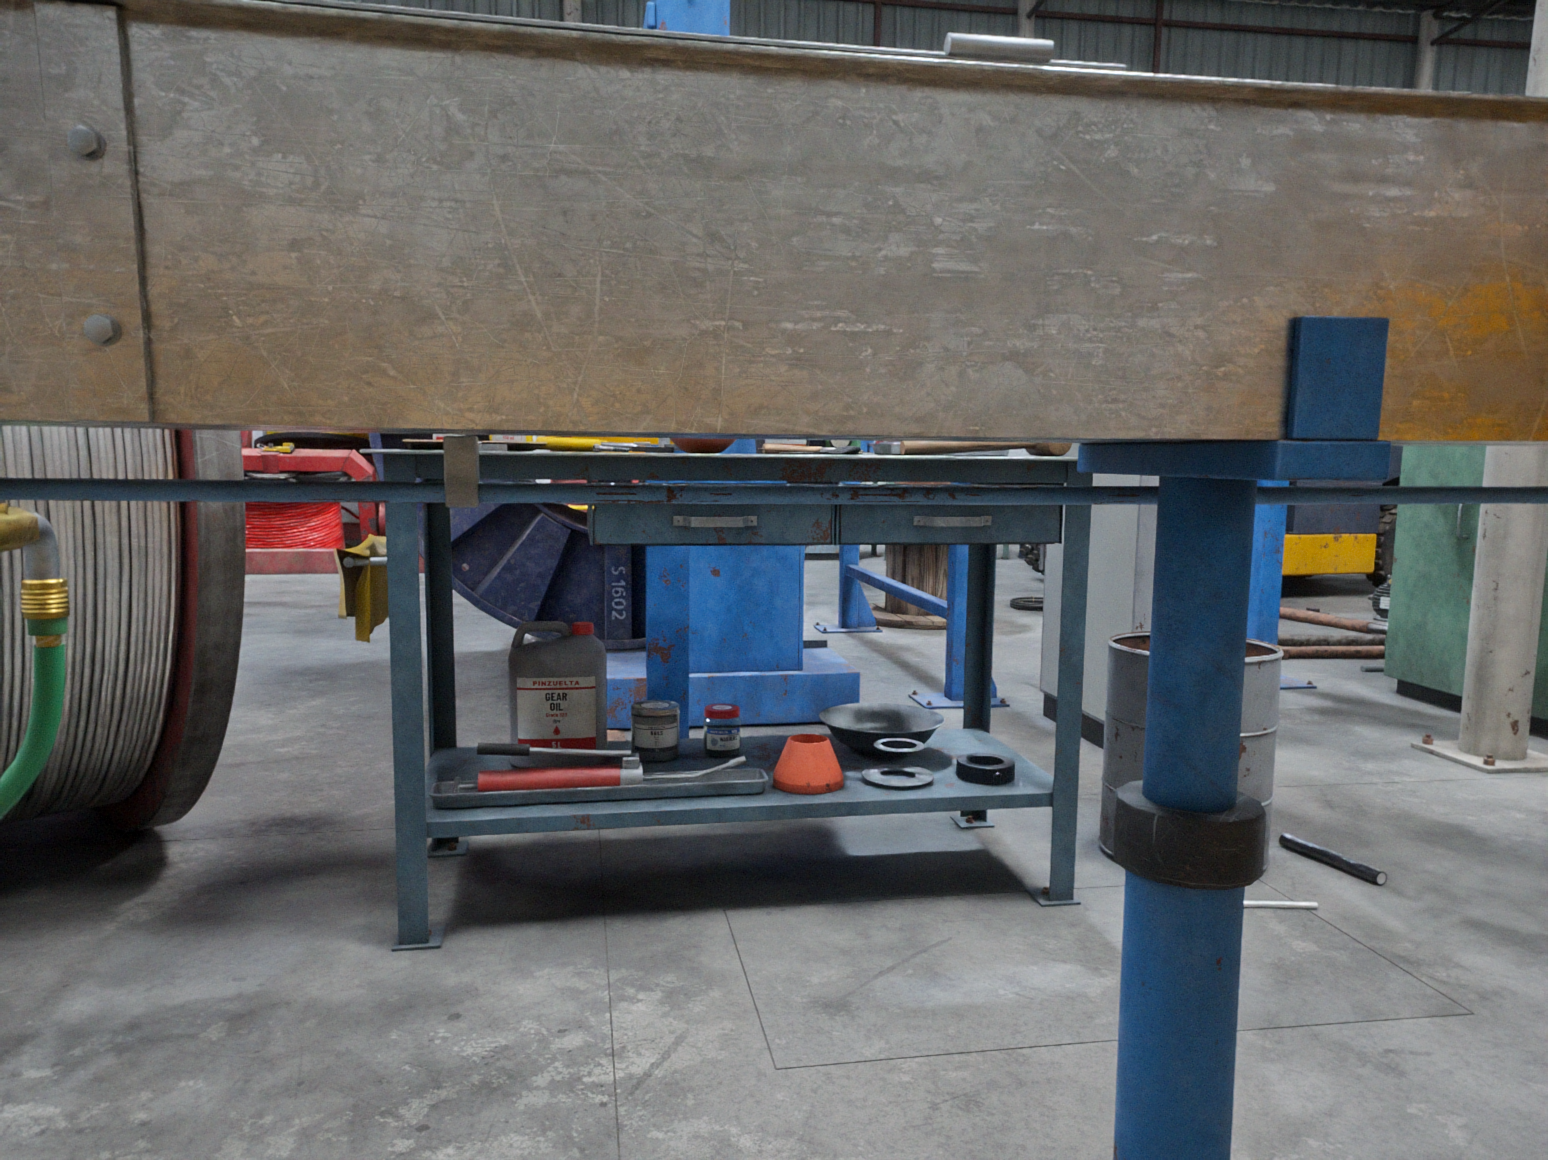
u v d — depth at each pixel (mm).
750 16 11183
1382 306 713
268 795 2762
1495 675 3148
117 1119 1446
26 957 1896
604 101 613
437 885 2200
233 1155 1371
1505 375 735
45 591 934
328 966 1858
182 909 2086
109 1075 1545
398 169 599
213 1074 1544
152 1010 1718
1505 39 12672
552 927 2010
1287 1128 1447
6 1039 1640
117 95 565
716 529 1935
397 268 605
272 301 596
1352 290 708
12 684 1890
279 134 587
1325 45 12280
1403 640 4019
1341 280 706
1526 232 724
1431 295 718
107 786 2207
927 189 651
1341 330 702
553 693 2207
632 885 2205
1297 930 2043
